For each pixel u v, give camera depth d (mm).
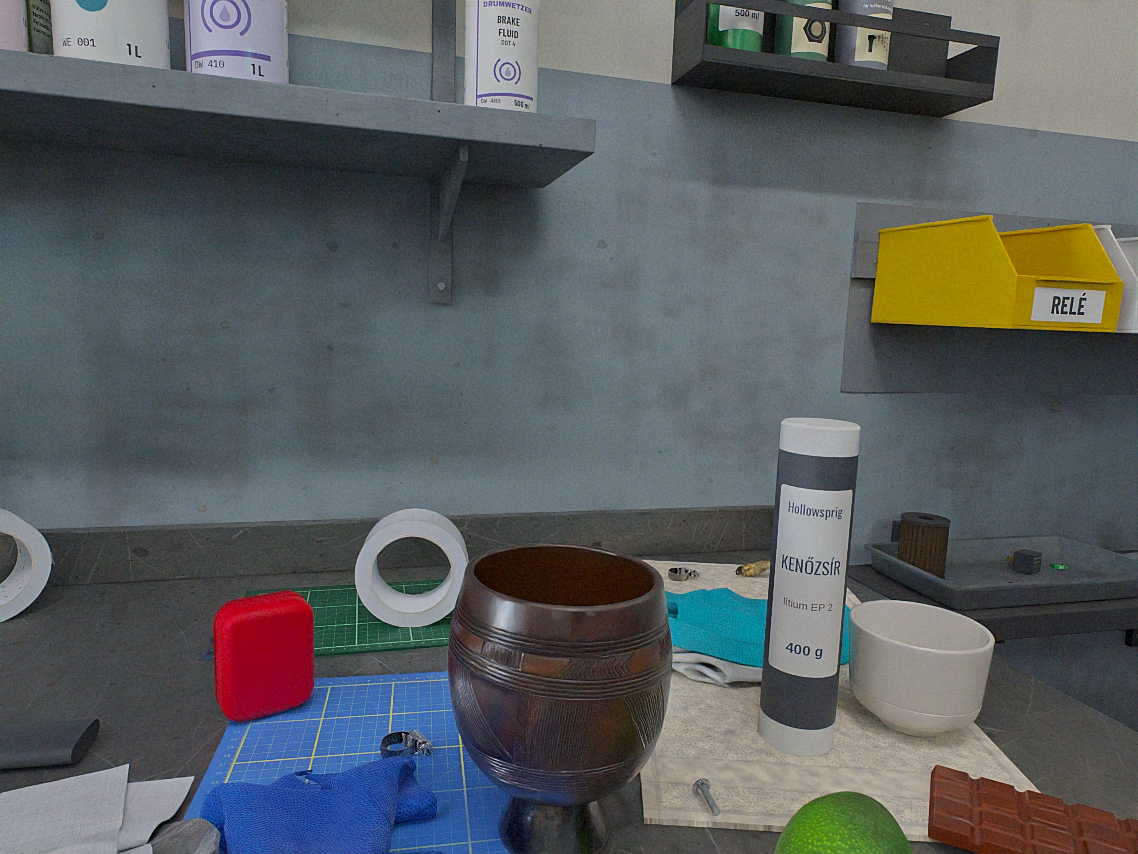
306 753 517
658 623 399
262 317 847
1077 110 1097
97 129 687
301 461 879
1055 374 1152
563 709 370
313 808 431
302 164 808
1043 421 1162
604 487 985
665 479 1007
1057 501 1191
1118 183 1135
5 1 608
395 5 838
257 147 733
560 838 418
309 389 871
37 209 777
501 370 927
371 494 906
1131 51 1107
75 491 822
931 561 1007
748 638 710
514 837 425
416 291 887
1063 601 961
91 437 819
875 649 550
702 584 880
